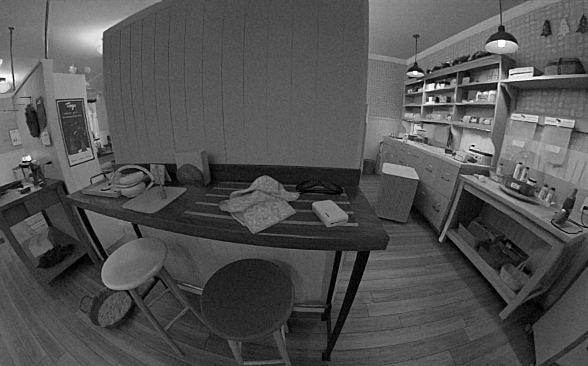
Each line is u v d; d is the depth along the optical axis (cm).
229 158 64.0
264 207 42.2
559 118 58.4
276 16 44.7
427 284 112.4
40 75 42.1
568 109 50.0
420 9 131.7
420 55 254.5
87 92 294.8
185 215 39.2
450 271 120.2
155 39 46.2
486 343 56.4
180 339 70.0
